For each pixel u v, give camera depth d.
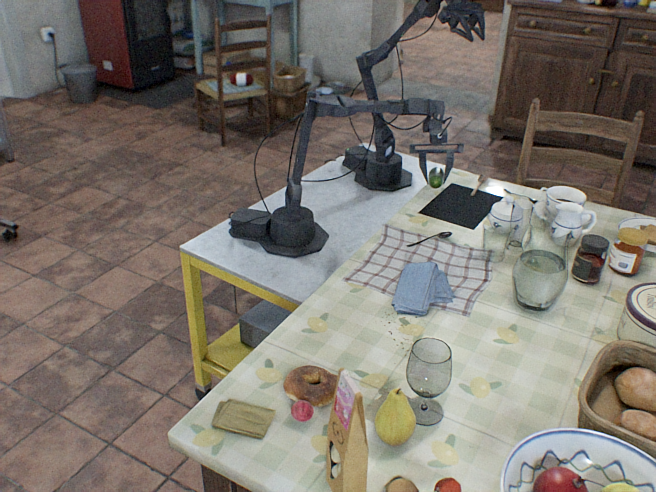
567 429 1.008
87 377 2.296
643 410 1.154
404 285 1.445
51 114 4.561
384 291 1.462
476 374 1.234
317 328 1.345
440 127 1.779
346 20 4.975
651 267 1.570
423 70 5.668
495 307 1.419
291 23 5.152
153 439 2.059
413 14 1.946
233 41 5.622
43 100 4.811
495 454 1.070
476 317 1.387
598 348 1.307
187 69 5.569
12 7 4.561
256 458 1.054
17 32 4.645
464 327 1.357
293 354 1.274
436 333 1.338
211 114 4.623
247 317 2.093
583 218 1.745
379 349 1.291
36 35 4.786
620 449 0.991
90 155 3.965
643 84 3.679
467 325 1.363
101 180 3.666
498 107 4.171
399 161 2.220
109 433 2.078
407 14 7.656
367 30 4.920
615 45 3.662
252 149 4.090
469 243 1.653
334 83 5.195
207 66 5.398
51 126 4.374
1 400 2.195
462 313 1.397
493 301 1.438
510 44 3.955
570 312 1.409
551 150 2.306
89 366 2.346
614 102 3.799
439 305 1.420
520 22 3.871
